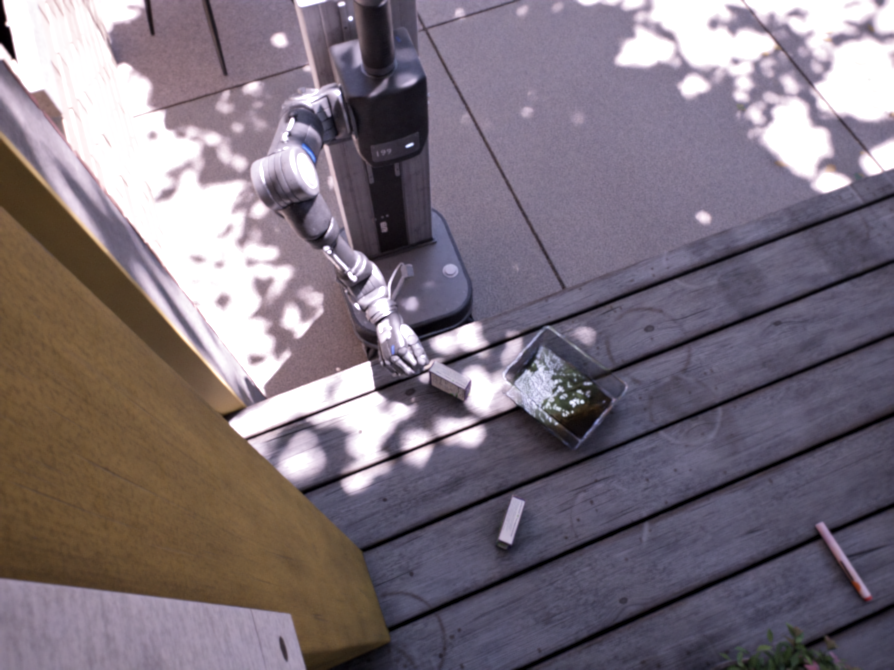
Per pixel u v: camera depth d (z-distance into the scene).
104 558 0.229
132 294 0.936
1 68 0.725
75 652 0.165
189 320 1.188
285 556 0.537
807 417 1.382
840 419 1.380
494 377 1.429
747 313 1.480
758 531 1.294
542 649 1.218
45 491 0.207
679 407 1.395
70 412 0.244
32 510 0.196
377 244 2.092
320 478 1.349
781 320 1.471
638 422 1.384
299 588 0.547
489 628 1.233
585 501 1.321
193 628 0.246
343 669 1.210
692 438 1.369
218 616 0.279
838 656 1.206
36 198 0.728
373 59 1.268
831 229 1.562
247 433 1.390
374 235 2.046
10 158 0.673
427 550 1.289
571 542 1.291
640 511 1.312
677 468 1.344
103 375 0.289
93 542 0.226
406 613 1.245
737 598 1.247
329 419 1.398
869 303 1.484
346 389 1.424
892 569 1.263
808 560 1.271
